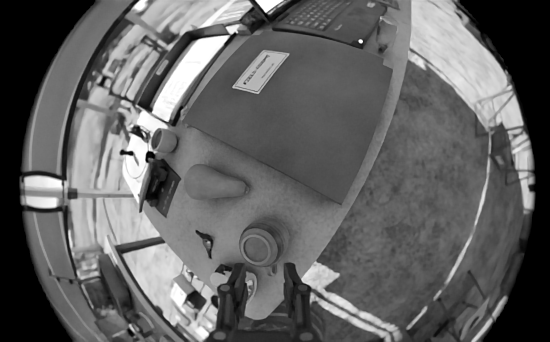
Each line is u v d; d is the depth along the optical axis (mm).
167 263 1347
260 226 220
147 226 1462
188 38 368
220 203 304
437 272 664
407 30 189
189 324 1013
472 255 524
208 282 310
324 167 195
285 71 228
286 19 264
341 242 915
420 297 684
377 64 192
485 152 511
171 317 1097
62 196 207
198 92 343
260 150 218
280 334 57
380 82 189
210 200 311
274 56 238
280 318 816
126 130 1823
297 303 106
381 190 860
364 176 235
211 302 869
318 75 213
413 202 788
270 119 221
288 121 214
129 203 1633
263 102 228
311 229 255
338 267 908
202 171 254
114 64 1196
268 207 277
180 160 343
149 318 333
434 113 729
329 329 875
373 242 856
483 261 424
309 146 203
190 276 925
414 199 787
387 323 741
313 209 256
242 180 292
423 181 770
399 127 828
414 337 599
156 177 325
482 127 506
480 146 541
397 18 192
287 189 269
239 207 292
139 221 1528
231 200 297
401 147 825
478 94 463
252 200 285
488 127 456
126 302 337
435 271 673
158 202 352
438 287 633
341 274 898
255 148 220
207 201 313
